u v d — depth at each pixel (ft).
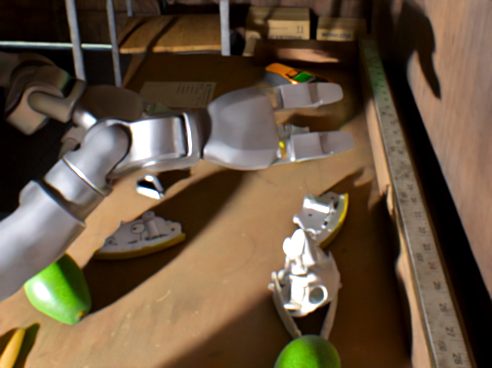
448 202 2.168
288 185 2.489
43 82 2.159
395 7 3.603
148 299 1.890
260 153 1.766
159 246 2.097
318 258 1.836
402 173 2.227
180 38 7.825
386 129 2.555
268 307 1.854
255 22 9.664
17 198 6.799
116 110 2.249
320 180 2.522
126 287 1.941
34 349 1.712
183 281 1.964
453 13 2.171
